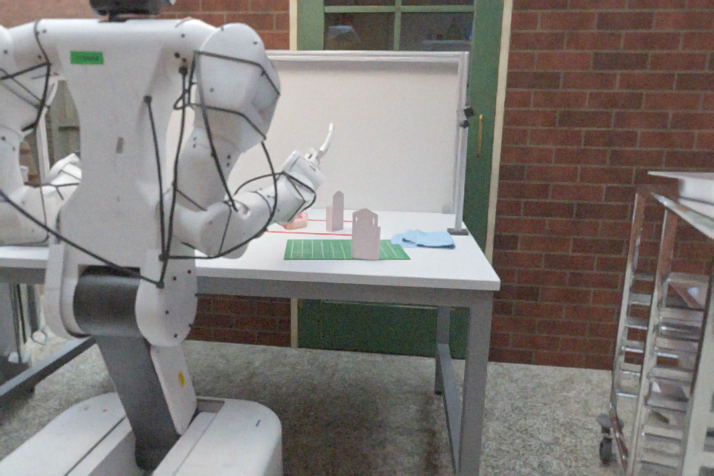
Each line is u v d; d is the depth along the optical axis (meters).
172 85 0.913
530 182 2.144
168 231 0.842
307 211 1.887
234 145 0.839
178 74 0.879
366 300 1.101
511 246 2.207
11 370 1.871
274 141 1.933
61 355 1.799
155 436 1.084
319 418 1.837
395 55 1.807
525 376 2.191
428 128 1.869
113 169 0.874
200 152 0.816
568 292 2.216
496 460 1.624
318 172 1.172
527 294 2.240
